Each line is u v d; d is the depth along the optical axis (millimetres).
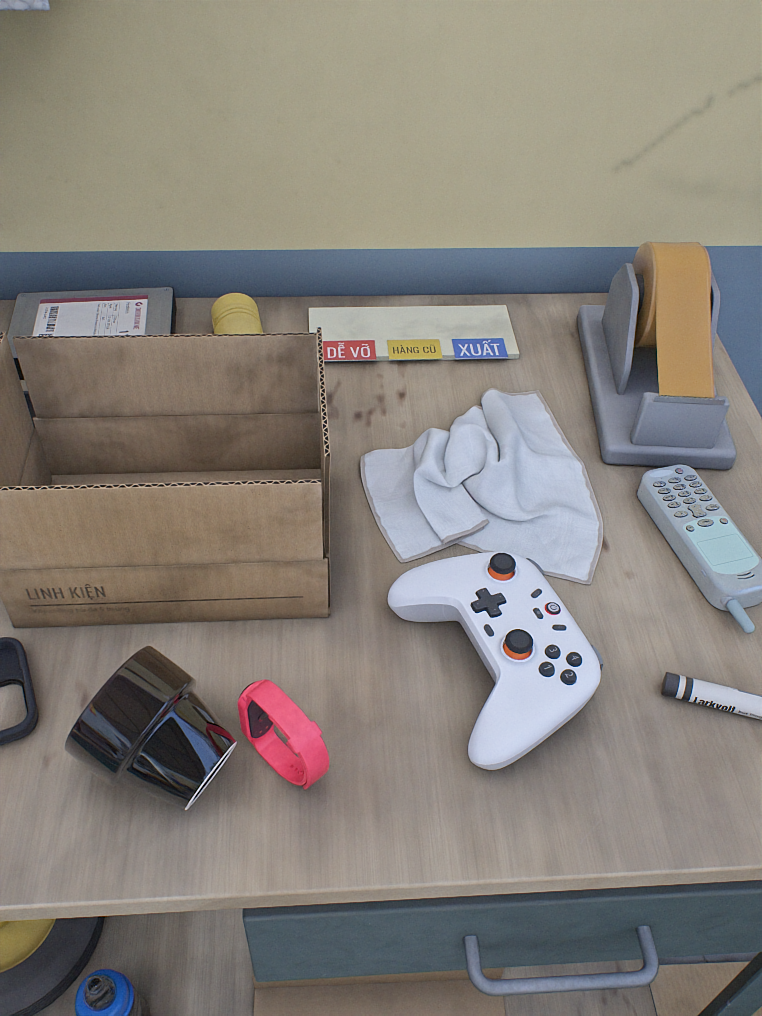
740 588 664
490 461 716
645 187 882
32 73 771
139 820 557
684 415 742
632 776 586
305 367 685
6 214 860
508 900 592
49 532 579
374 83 795
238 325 834
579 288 960
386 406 825
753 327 1012
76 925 1115
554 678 581
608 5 761
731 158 866
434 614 641
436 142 836
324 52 773
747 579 670
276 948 619
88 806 562
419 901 590
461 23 764
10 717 602
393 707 615
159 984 1119
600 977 610
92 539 586
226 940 1156
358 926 599
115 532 583
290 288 938
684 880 556
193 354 670
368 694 622
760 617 676
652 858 550
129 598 632
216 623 658
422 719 610
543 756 594
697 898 602
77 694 615
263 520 584
